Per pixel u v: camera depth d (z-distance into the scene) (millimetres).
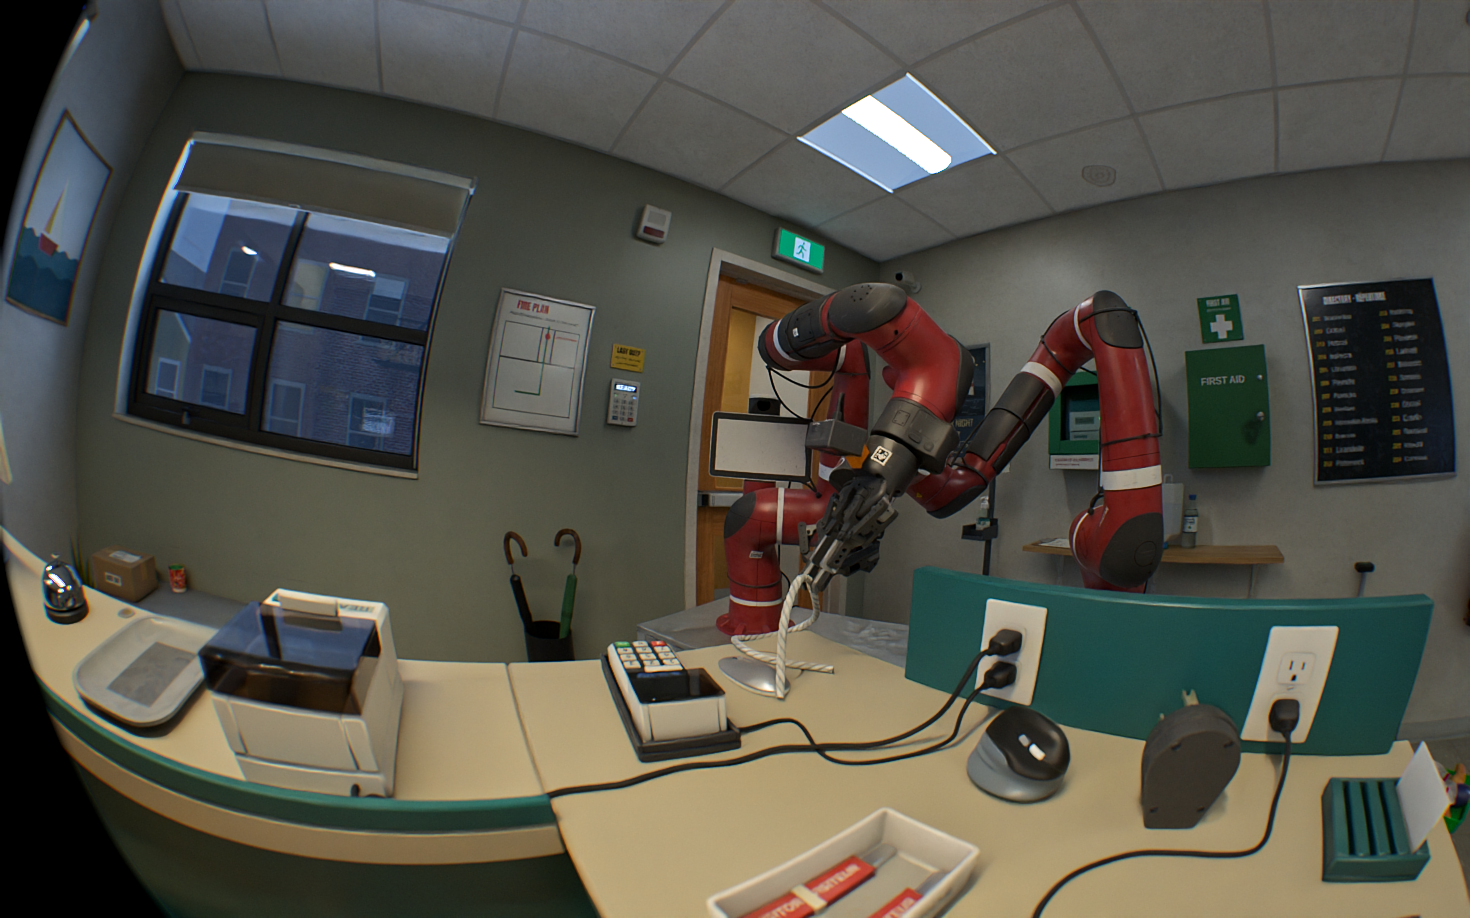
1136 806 206
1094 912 115
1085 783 254
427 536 1131
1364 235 968
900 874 175
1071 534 828
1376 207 900
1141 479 631
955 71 1265
